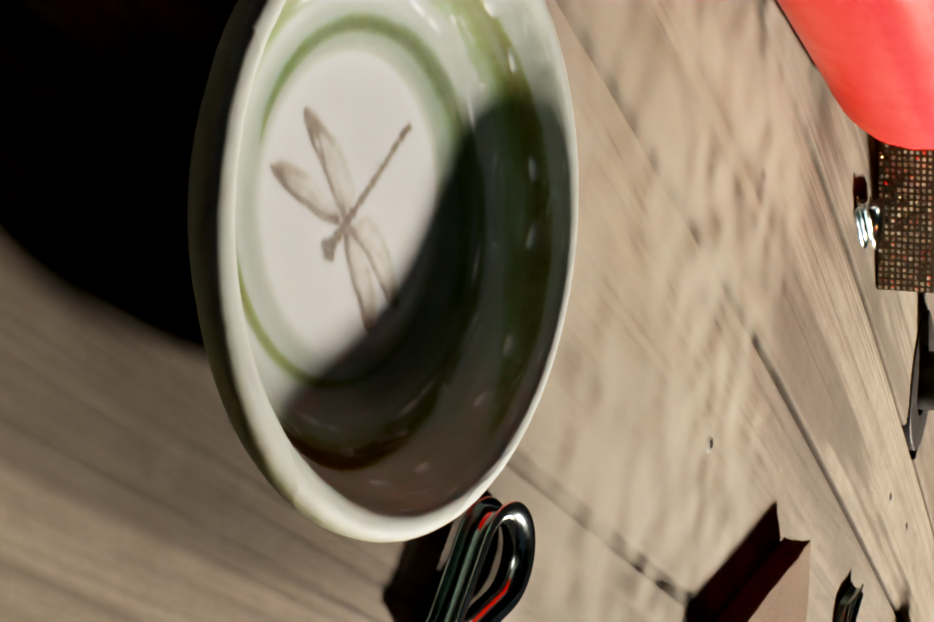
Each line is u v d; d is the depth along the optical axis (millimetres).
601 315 284
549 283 211
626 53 288
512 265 211
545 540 268
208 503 170
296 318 170
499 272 210
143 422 157
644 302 307
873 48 349
